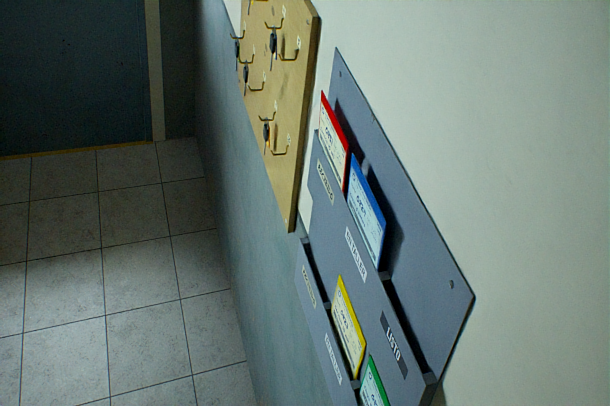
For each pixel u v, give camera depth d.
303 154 1.303
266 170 1.653
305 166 1.297
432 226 0.770
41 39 2.536
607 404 0.513
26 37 2.508
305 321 1.418
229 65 2.028
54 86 2.681
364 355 1.052
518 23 0.576
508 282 0.632
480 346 0.697
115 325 2.282
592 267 0.514
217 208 2.626
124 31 2.654
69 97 2.740
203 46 2.557
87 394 2.075
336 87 1.056
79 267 2.439
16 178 2.719
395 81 0.841
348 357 1.118
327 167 1.085
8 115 2.679
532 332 0.602
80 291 2.360
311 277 1.252
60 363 2.137
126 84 2.810
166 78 2.871
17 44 2.510
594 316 0.518
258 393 2.105
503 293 0.643
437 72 0.730
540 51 0.551
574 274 0.536
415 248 0.822
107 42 2.654
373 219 0.900
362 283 0.974
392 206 0.881
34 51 2.555
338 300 1.146
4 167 2.753
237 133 2.009
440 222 0.758
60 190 2.714
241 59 1.751
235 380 2.208
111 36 2.645
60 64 2.632
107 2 2.550
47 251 2.467
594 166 0.501
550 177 0.554
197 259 2.572
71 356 2.163
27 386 2.059
